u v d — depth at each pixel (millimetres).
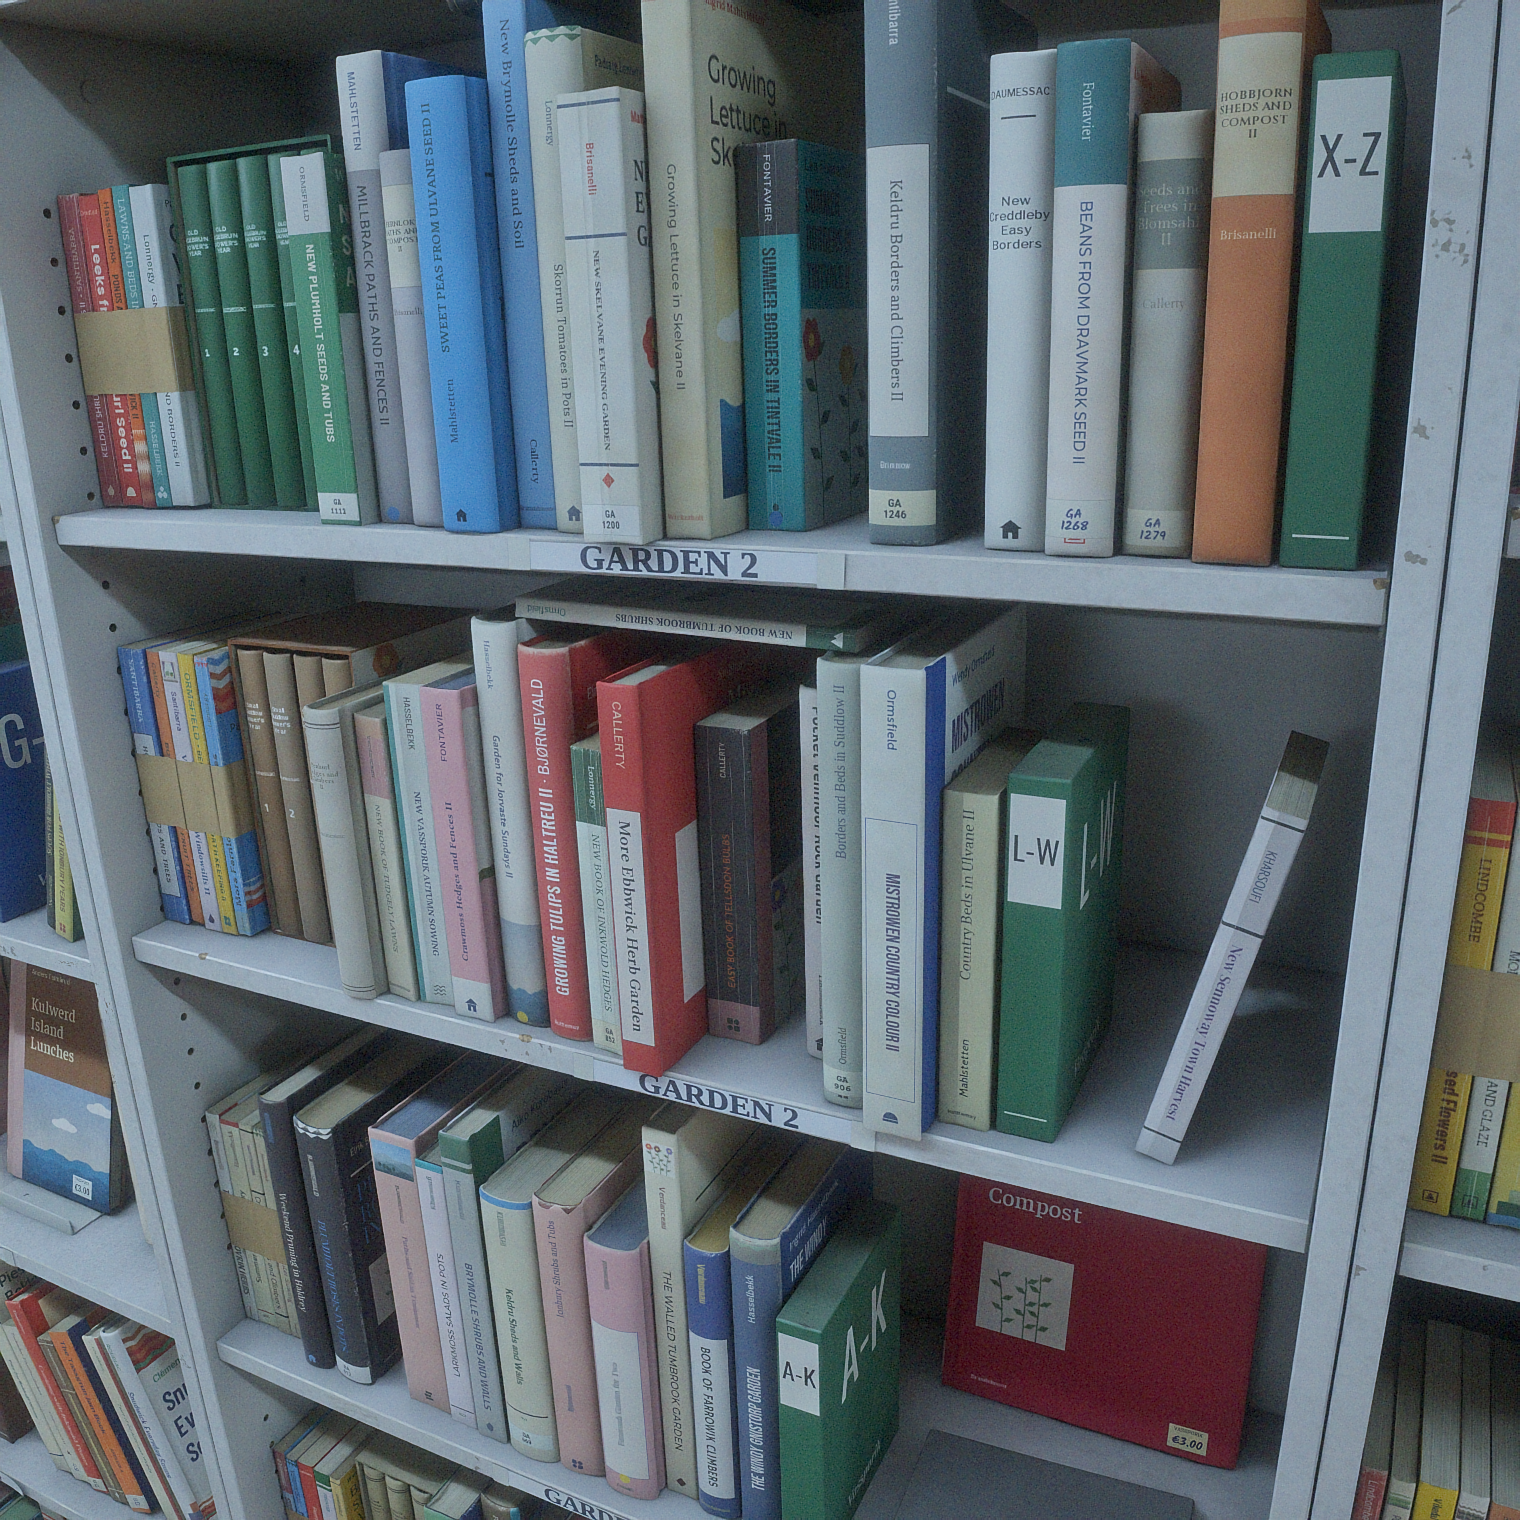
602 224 591
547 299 638
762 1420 814
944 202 568
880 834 621
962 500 632
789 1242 788
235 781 877
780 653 804
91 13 756
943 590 582
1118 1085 705
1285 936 826
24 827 1020
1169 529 551
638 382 612
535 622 726
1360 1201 617
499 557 682
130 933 917
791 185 604
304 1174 934
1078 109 509
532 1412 894
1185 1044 614
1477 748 593
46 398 814
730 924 741
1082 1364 913
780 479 650
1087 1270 905
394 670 845
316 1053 1074
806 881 712
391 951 816
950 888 637
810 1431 787
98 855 889
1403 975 532
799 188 605
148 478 832
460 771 741
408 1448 1077
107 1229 1159
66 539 827
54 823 941
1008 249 544
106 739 883
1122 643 818
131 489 843
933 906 638
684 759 711
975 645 652
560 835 727
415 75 679
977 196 605
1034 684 851
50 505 826
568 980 754
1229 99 486
